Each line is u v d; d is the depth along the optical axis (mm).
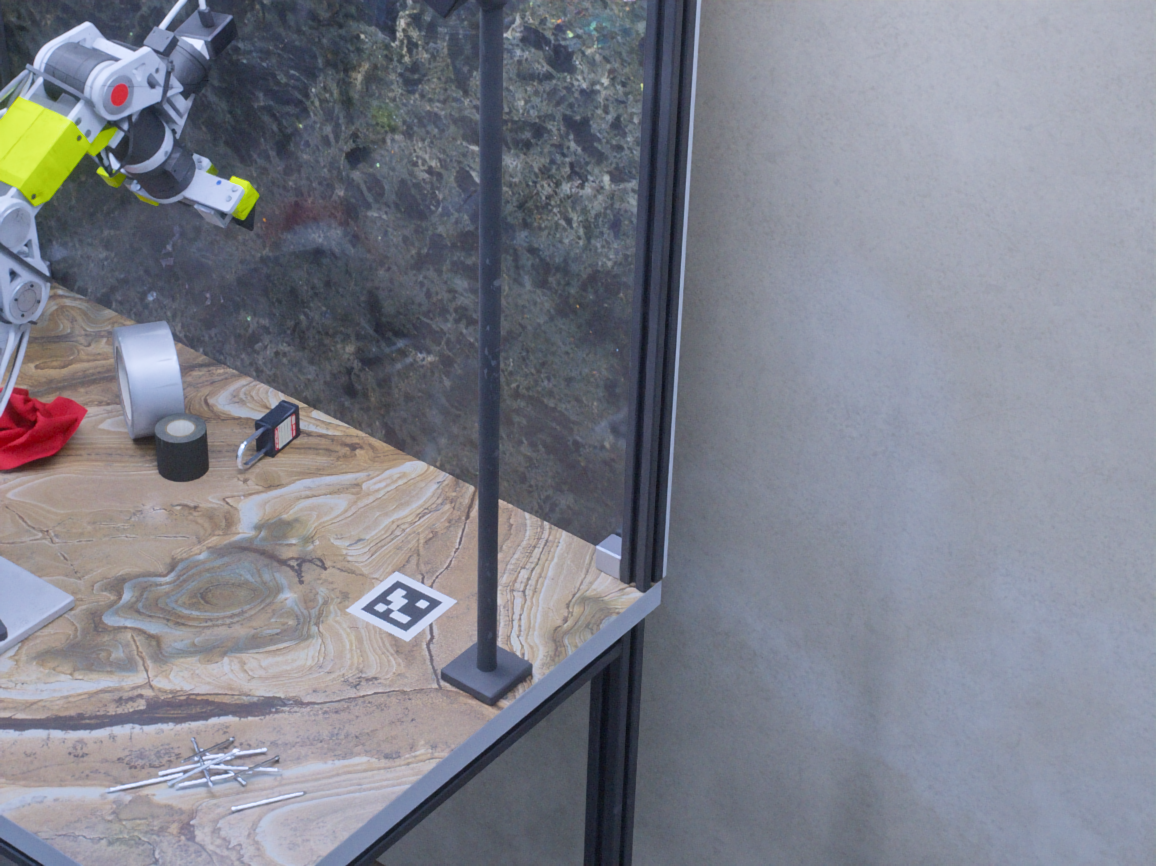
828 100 2182
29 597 2306
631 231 2195
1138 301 2089
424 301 2407
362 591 2347
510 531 2430
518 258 2299
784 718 2580
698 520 2520
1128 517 2199
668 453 2290
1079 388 2166
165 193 2336
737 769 2660
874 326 2268
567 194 2222
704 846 2751
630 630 2385
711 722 2650
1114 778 2350
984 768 2444
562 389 2342
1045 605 2302
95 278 2722
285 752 2163
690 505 2517
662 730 2703
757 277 2324
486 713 2212
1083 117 2039
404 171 2340
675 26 2021
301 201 2452
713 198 2311
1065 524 2244
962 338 2215
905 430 2303
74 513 2431
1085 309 2124
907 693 2459
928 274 2205
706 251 2346
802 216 2258
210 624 2301
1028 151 2085
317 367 2555
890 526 2370
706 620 2581
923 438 2295
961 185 2140
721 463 2463
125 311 2715
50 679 2232
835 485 2387
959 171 2135
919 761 2492
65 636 2281
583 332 2290
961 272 2182
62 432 2516
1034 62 2042
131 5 2475
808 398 2356
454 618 2318
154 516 2431
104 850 2062
